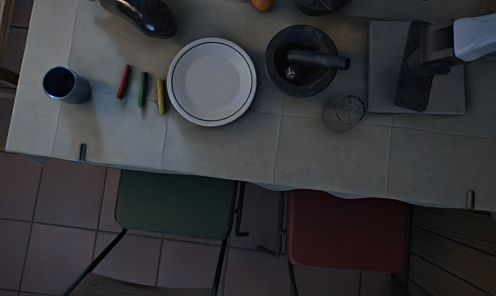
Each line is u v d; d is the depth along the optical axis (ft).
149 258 4.621
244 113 2.327
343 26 2.387
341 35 2.381
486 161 2.280
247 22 2.396
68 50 2.385
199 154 2.300
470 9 2.393
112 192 4.720
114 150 2.308
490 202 2.251
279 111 2.326
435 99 2.269
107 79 2.361
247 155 2.297
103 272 4.607
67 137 2.320
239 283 4.578
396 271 3.137
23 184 4.740
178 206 3.206
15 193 4.728
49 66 2.374
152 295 2.483
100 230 4.671
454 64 1.911
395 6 2.400
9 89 4.891
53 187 4.733
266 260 4.607
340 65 1.934
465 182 2.266
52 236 4.663
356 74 2.350
